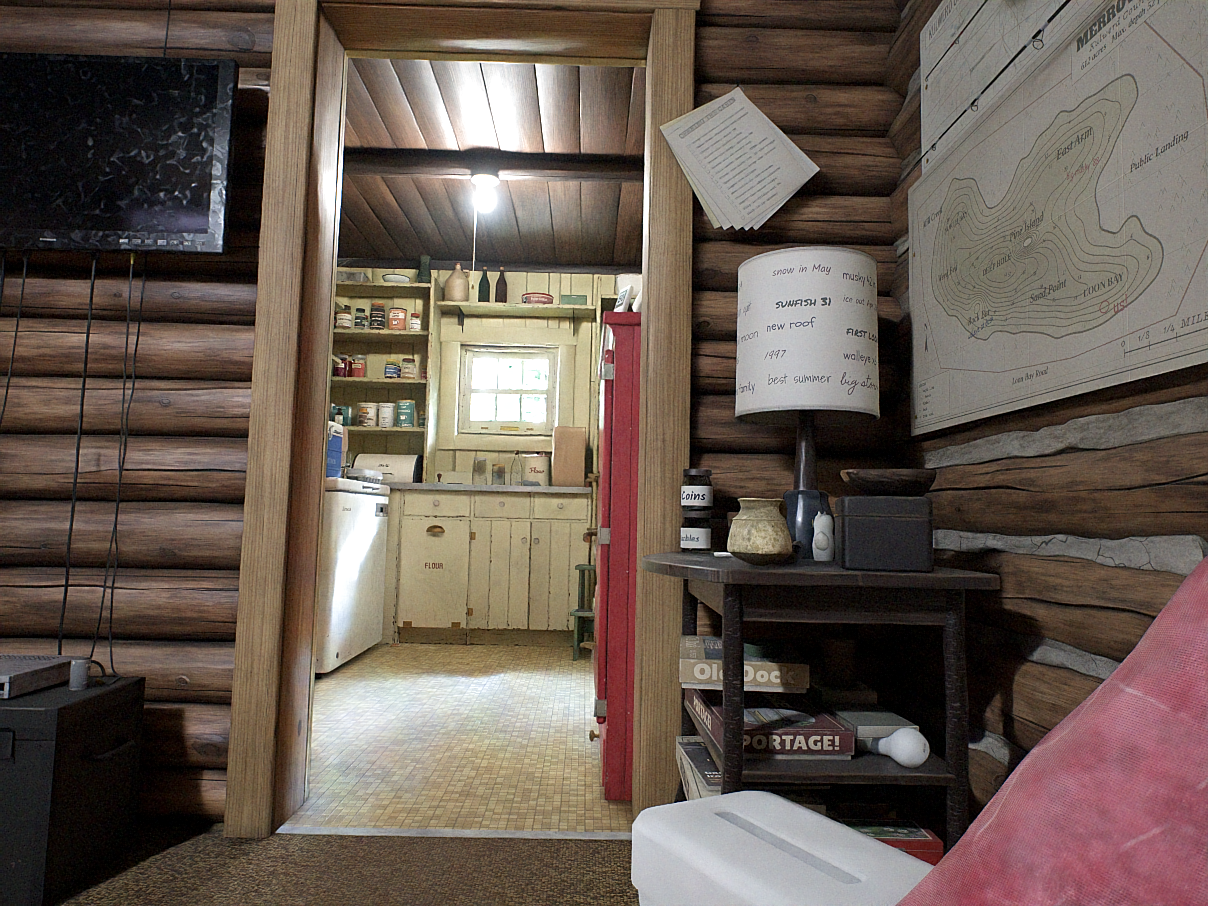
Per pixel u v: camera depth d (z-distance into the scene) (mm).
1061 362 1221
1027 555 1376
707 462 1917
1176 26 996
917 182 1781
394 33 2087
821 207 1974
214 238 1826
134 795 1717
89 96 1849
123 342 1909
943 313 1633
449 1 1960
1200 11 957
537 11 1983
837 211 1972
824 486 1902
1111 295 1108
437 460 4897
